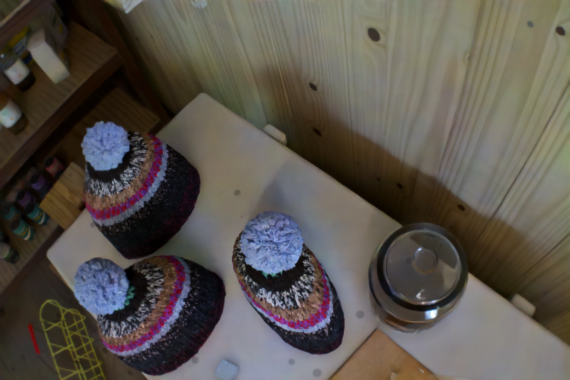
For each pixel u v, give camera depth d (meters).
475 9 0.482
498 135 0.631
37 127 1.396
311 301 0.540
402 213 1.116
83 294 0.495
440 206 0.941
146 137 0.693
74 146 1.891
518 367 0.608
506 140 0.625
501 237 0.844
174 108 1.958
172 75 1.586
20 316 1.690
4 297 1.657
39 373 1.565
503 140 0.630
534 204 0.683
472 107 0.629
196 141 0.887
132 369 1.534
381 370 0.644
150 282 0.556
